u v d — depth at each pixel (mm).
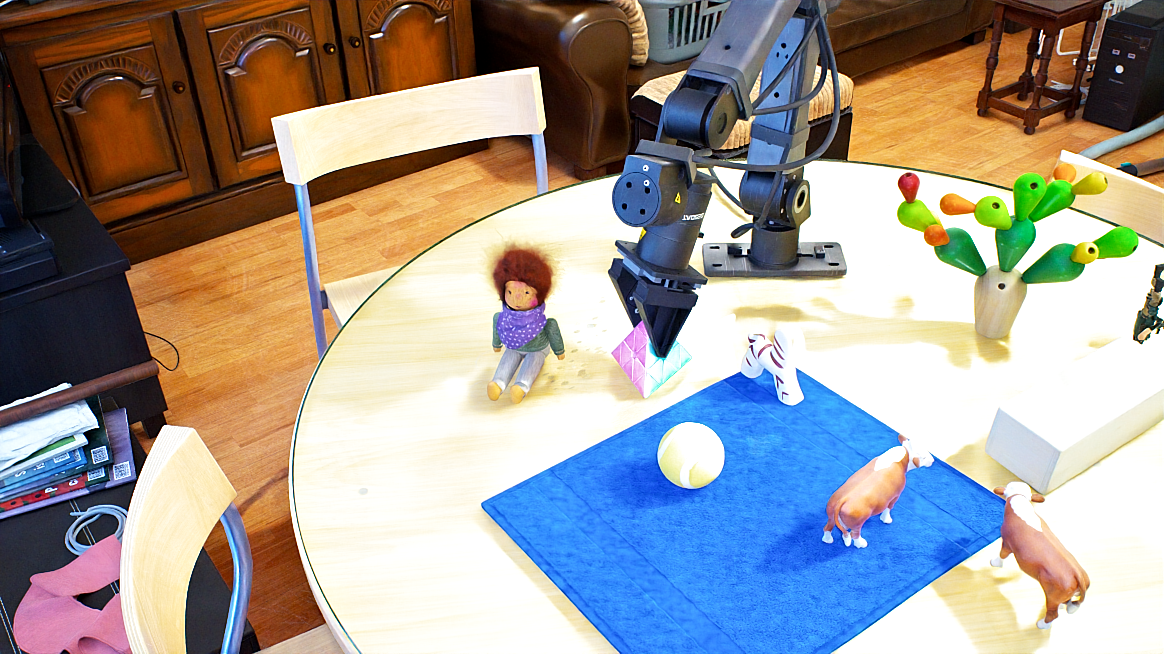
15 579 1636
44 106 2711
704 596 996
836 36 3660
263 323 2765
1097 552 1040
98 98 2773
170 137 2938
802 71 1279
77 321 2171
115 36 2737
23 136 2668
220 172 3067
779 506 1089
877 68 3909
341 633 988
